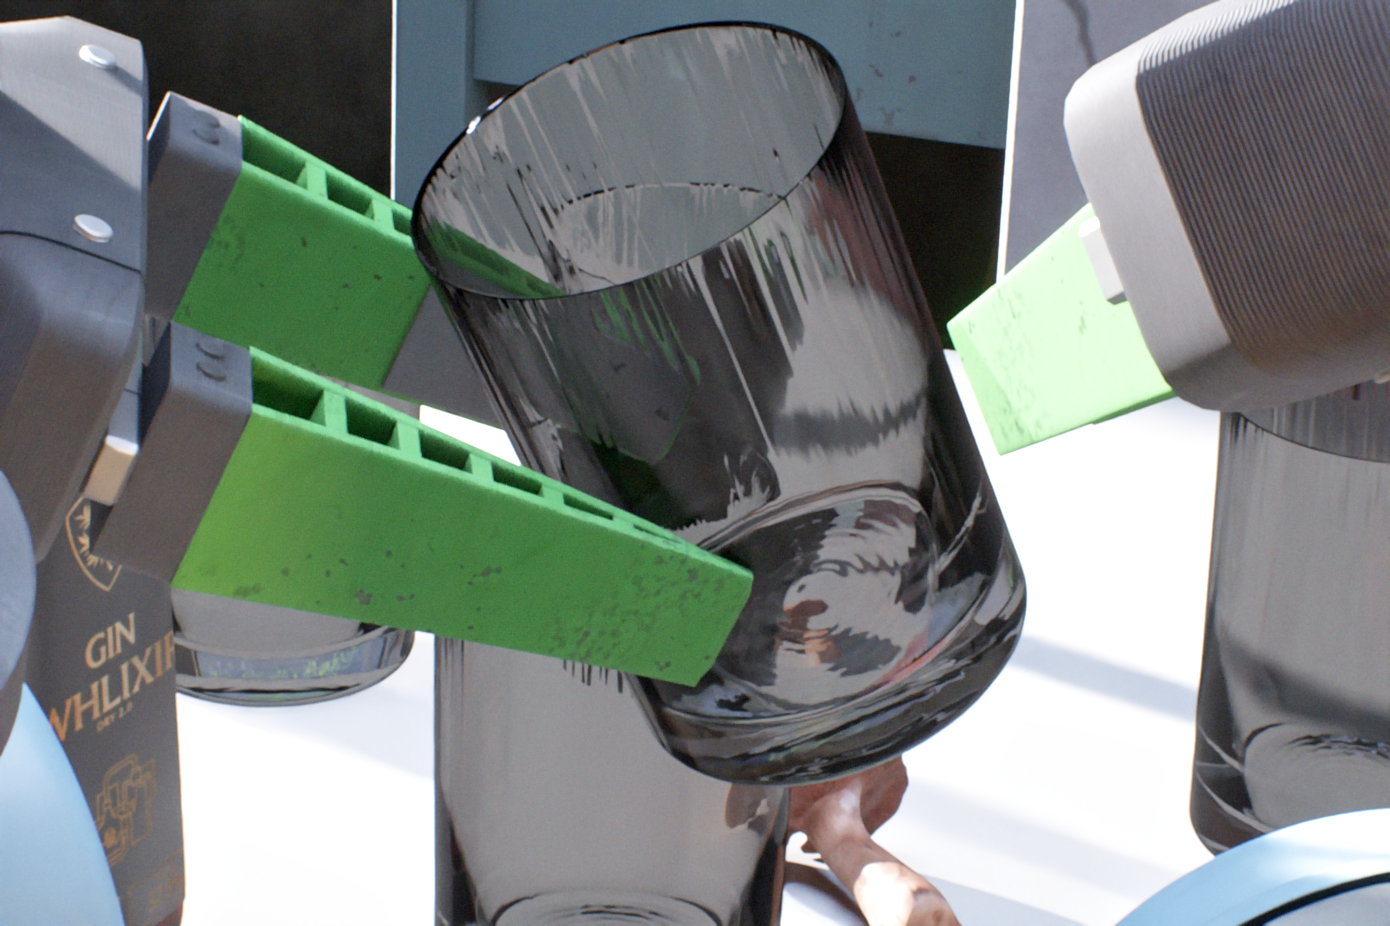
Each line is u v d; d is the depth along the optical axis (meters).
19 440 0.565
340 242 0.656
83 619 0.756
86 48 0.637
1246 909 0.430
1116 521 1.018
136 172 0.606
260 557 0.585
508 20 2.059
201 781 0.876
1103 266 0.473
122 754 0.776
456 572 0.597
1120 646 0.953
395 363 0.666
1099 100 0.465
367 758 0.888
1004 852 0.861
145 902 0.793
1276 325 0.458
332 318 0.662
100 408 0.563
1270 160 0.459
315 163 0.667
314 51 3.504
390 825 0.861
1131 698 0.929
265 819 0.862
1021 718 0.918
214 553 0.582
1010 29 1.986
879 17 2.002
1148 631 0.961
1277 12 0.461
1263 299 0.458
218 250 0.655
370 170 3.531
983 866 0.855
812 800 0.836
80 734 0.762
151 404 0.577
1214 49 0.461
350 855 0.849
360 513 0.587
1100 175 0.466
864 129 2.026
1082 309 0.542
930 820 0.873
